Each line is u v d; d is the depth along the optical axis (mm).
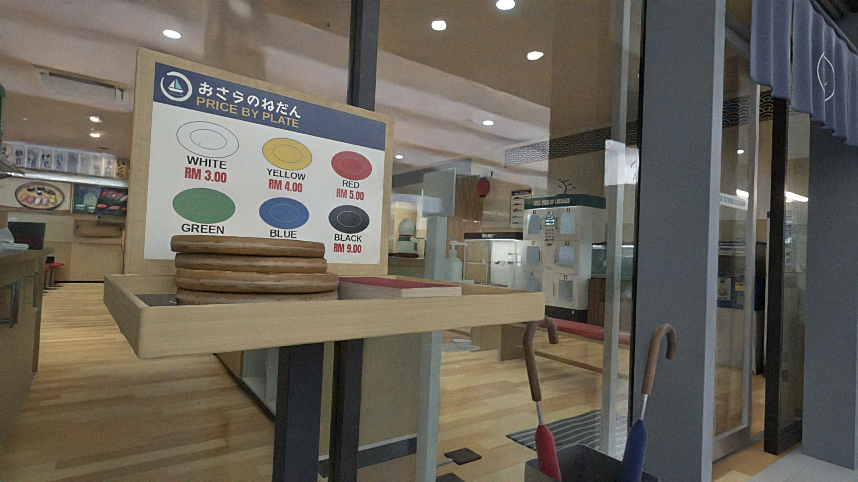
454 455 1802
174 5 3442
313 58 4290
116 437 2192
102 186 9682
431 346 1676
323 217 727
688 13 1329
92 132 7716
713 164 1267
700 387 1251
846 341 2241
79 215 9474
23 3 3517
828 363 2293
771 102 4378
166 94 583
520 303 533
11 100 6082
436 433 1691
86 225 9553
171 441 2175
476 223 7821
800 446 2463
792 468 2186
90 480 1794
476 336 4483
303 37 3870
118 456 2002
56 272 9249
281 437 587
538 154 6762
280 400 596
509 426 2559
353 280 593
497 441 2345
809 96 1593
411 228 2188
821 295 2328
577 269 5496
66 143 8725
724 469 2142
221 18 3608
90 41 4142
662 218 1361
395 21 3531
